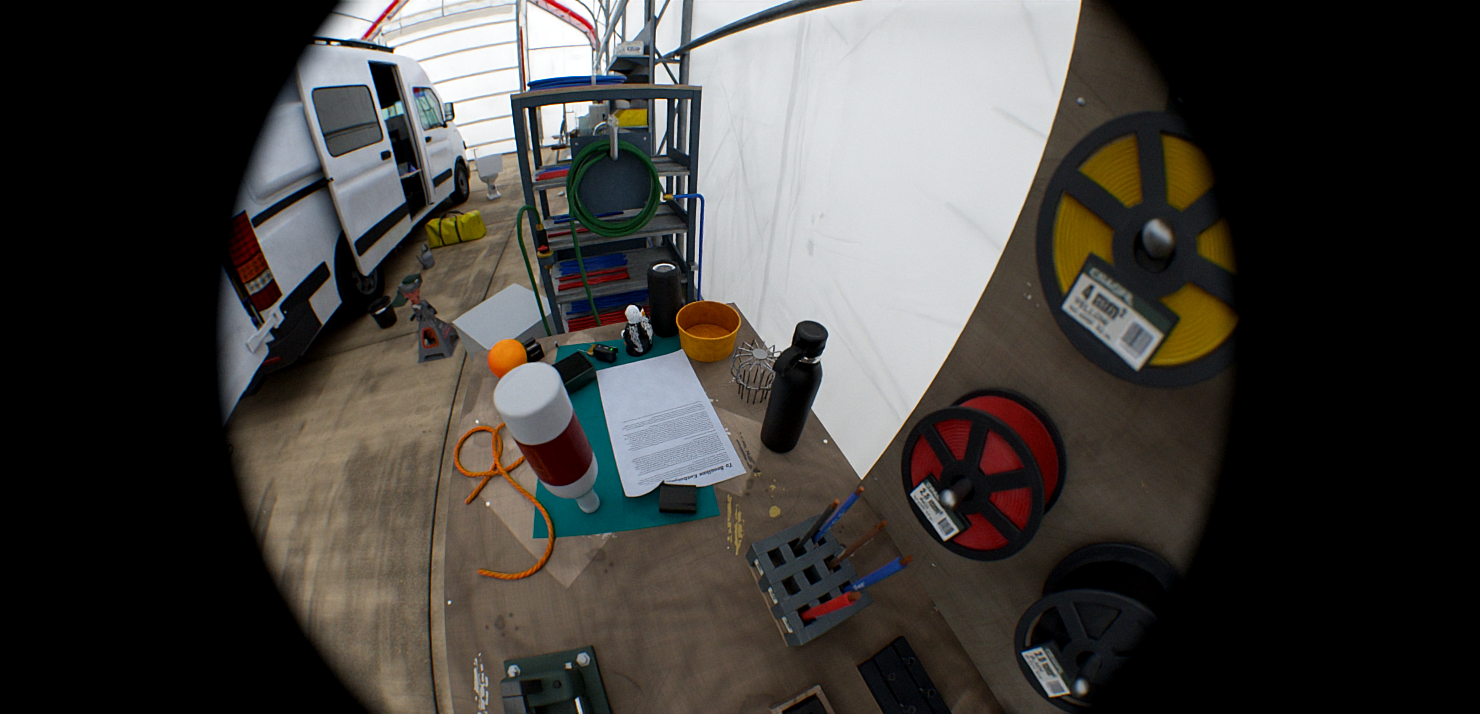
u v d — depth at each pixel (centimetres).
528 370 30.6
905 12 51.3
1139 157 8.4
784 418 51.6
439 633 72.3
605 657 30.4
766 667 31.4
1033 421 22.1
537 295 100.1
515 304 181.4
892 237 79.4
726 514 48.7
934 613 35.8
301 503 82.3
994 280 26.3
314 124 99.8
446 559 34.9
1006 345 26.2
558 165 113.3
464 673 23.7
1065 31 25.2
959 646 31.2
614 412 61.8
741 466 55.6
